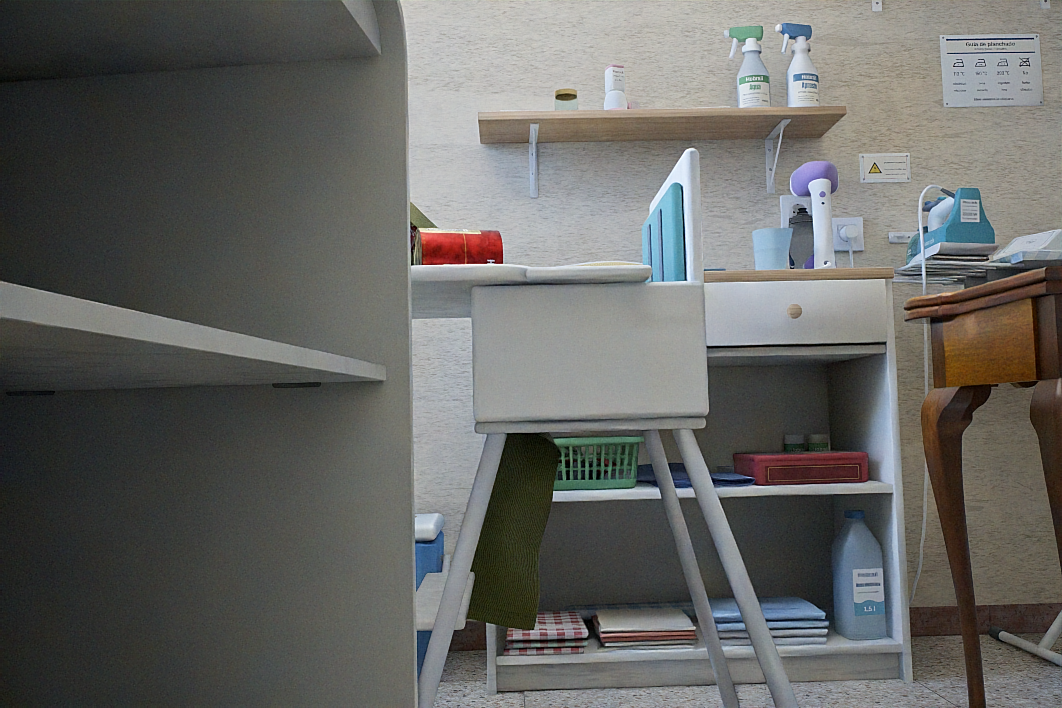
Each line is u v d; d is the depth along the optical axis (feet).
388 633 2.349
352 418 2.398
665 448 7.675
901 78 8.020
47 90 2.561
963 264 6.699
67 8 2.140
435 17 7.955
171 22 2.226
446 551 7.635
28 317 1.005
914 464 7.783
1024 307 4.423
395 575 2.357
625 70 7.964
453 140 7.882
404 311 2.401
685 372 3.985
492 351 3.971
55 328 1.064
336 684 2.356
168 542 2.433
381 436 2.386
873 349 6.541
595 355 3.980
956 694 6.048
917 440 7.798
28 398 2.506
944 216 7.063
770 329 6.457
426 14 7.955
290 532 2.397
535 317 3.986
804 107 7.337
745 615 3.830
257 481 2.416
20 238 2.540
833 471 6.627
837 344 6.754
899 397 7.820
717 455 7.681
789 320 6.465
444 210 7.837
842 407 7.419
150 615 2.425
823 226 6.922
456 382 7.736
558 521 7.610
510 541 5.250
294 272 2.443
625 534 7.616
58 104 2.554
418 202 7.837
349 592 2.368
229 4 2.140
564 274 3.914
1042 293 4.245
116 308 1.174
